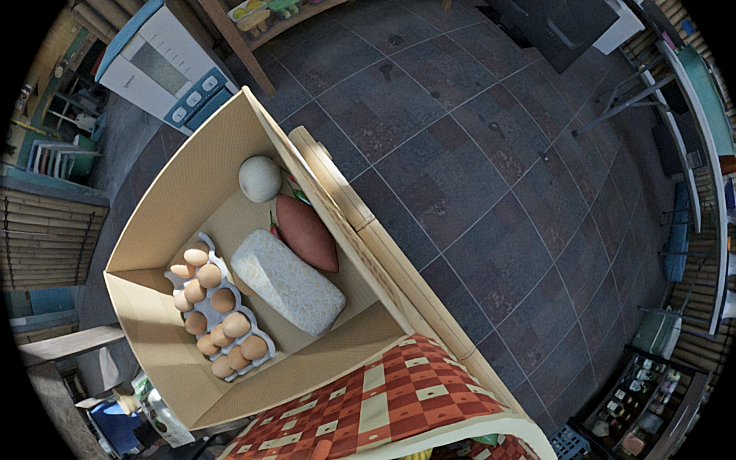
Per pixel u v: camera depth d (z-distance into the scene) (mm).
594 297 687
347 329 264
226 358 274
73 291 686
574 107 768
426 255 715
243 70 789
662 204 720
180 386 186
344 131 751
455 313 697
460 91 765
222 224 320
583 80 790
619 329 661
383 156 742
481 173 736
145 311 211
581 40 463
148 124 779
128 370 649
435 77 771
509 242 715
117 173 760
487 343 685
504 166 738
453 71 774
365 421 124
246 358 269
